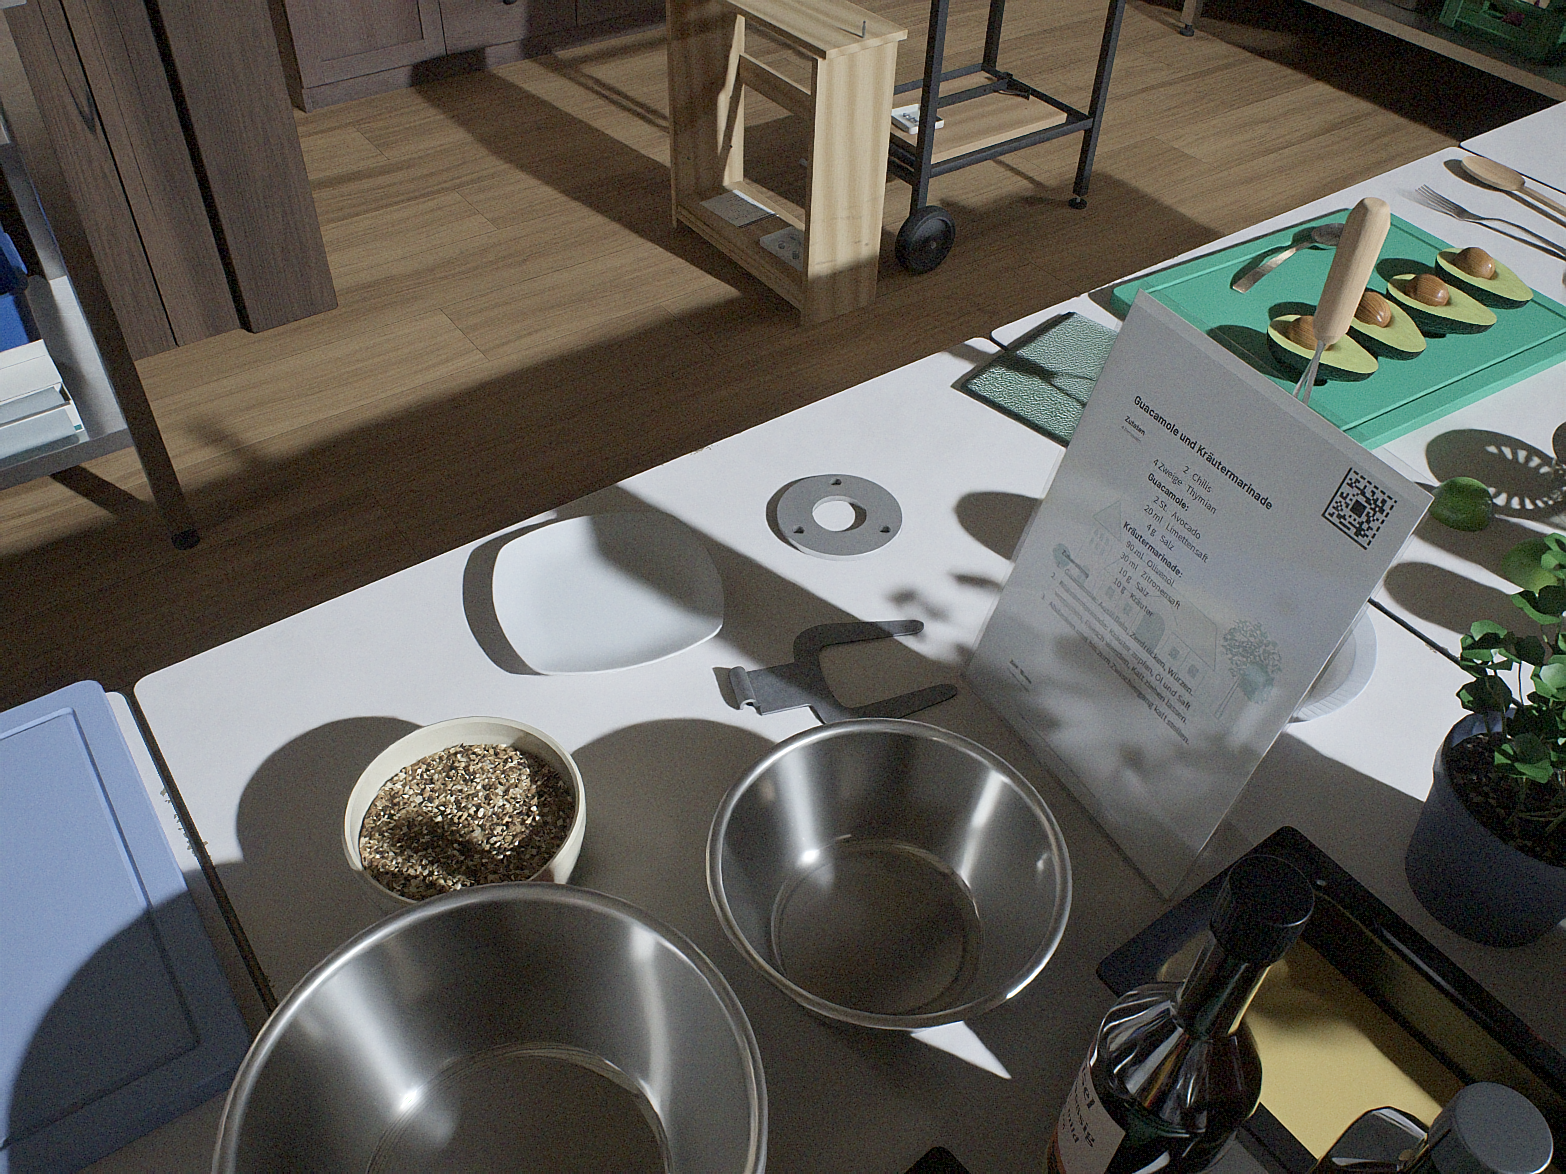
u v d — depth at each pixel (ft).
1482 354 3.919
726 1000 1.953
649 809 2.660
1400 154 10.671
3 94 4.999
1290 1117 2.147
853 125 7.646
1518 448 3.654
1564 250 4.484
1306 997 2.310
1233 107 11.249
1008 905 2.414
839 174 7.813
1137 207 9.810
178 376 7.868
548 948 2.128
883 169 8.008
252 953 2.394
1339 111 11.272
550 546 3.181
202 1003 2.246
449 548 6.797
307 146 10.199
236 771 2.699
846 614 3.090
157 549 6.730
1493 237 4.578
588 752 2.764
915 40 12.150
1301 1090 2.182
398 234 9.202
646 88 11.166
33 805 2.540
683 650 2.914
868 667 2.966
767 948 2.414
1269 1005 2.297
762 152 10.308
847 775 2.540
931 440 3.598
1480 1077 2.165
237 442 7.406
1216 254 4.316
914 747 2.512
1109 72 9.052
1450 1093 2.182
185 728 2.778
